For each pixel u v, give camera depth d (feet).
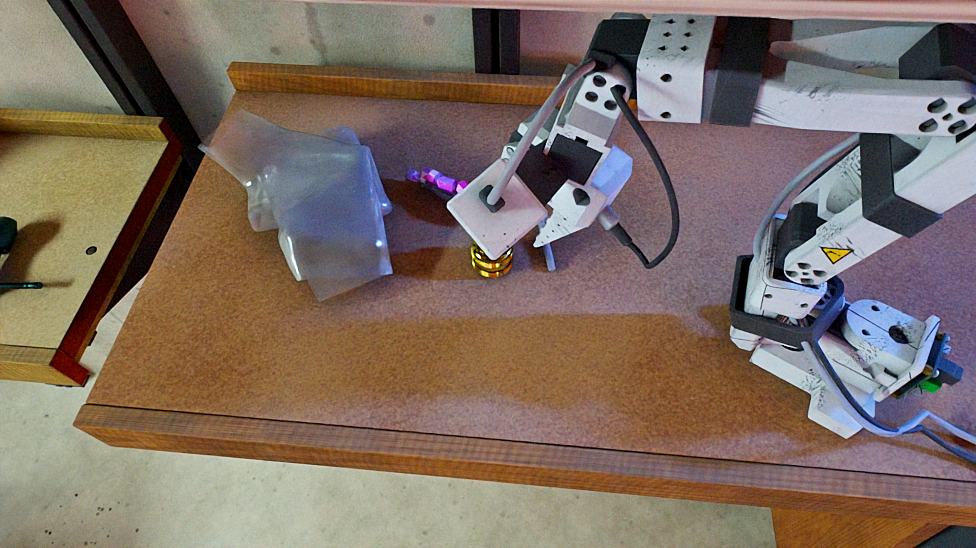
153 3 2.008
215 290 1.595
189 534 4.343
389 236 1.680
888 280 1.572
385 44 2.056
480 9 1.752
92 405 1.427
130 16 2.060
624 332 1.505
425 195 1.758
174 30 2.090
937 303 1.533
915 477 1.303
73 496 4.504
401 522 4.361
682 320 1.520
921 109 0.780
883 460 1.324
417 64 2.112
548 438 1.364
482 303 1.558
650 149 0.926
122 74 2.089
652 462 1.329
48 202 2.117
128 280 2.226
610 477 1.336
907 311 1.522
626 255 1.630
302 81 1.960
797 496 1.321
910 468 1.314
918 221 0.916
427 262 1.630
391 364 1.470
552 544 4.262
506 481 1.452
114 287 2.057
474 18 1.778
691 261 1.616
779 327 1.224
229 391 1.440
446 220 1.707
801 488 1.294
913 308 1.526
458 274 1.608
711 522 4.322
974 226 1.661
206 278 1.616
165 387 1.448
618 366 1.456
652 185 1.762
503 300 1.561
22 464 4.642
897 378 1.220
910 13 0.422
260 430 1.385
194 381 1.455
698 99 0.874
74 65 2.266
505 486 4.485
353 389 1.437
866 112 0.808
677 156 1.822
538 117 0.792
